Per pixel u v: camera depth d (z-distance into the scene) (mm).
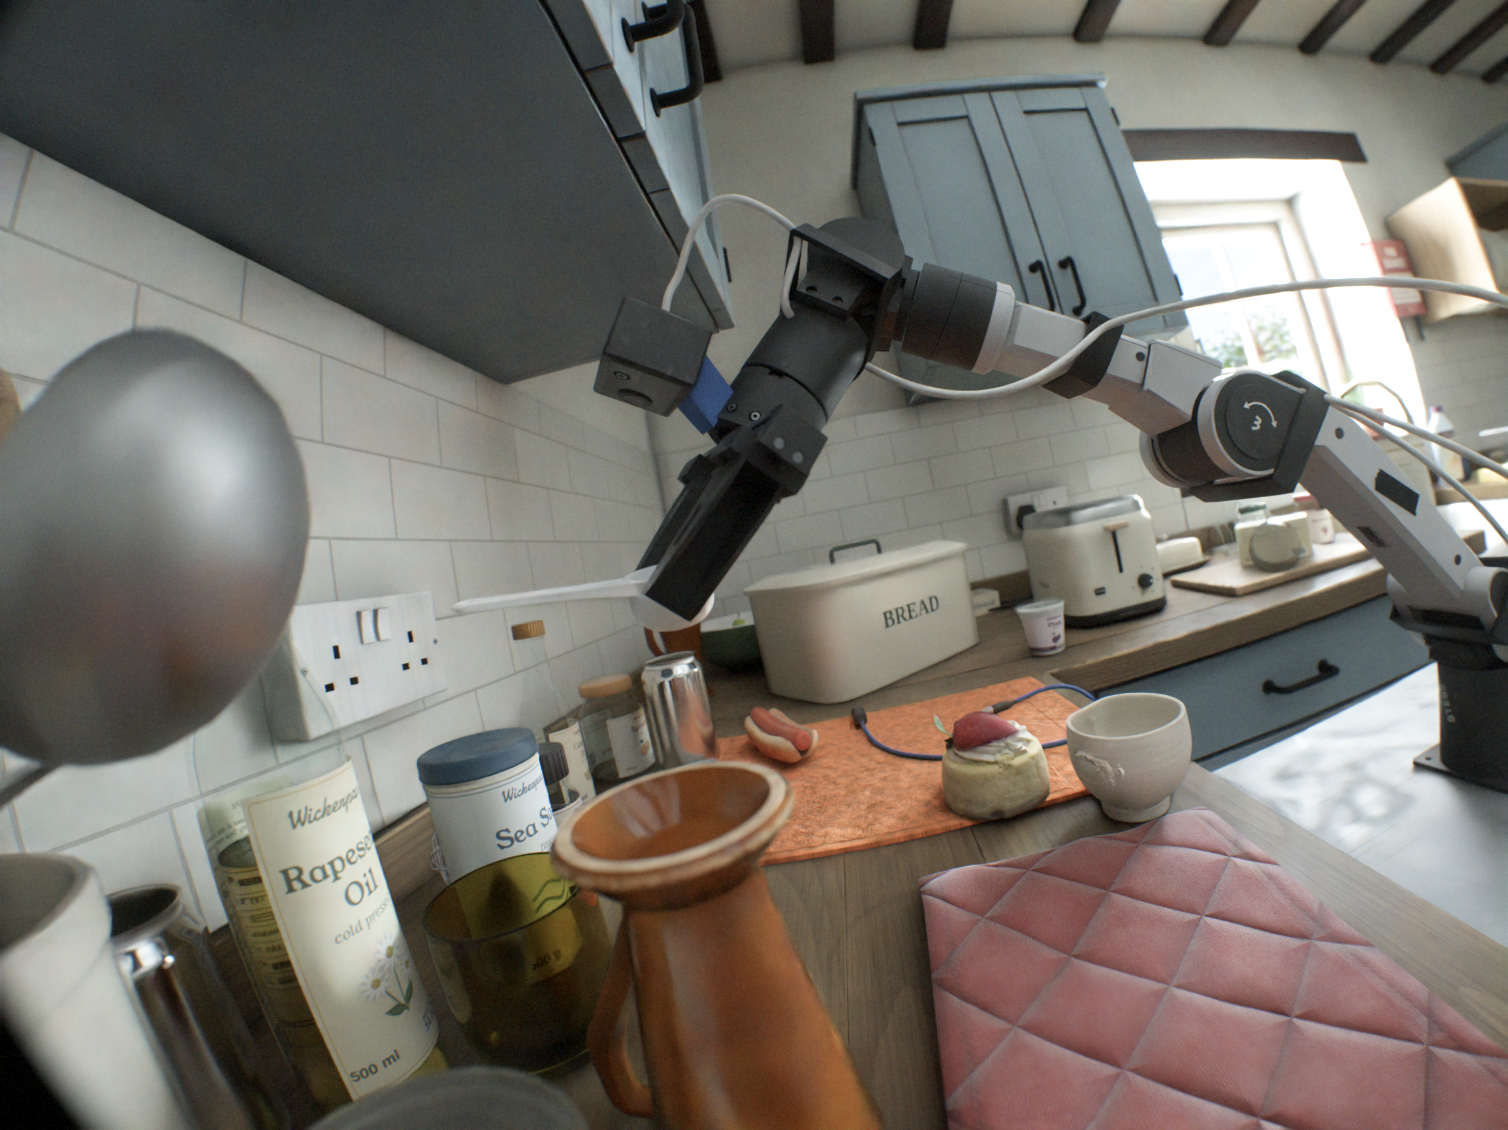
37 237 151
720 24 1239
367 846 176
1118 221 1035
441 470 514
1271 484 279
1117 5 1267
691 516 252
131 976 95
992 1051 155
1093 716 358
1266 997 139
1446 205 1139
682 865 118
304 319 351
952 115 1046
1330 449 291
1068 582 842
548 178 337
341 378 389
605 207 386
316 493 349
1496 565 280
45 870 64
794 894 310
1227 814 280
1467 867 215
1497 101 1428
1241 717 689
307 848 149
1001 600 1276
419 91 234
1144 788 289
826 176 1377
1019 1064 147
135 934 104
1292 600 668
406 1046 151
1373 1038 106
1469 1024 93
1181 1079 121
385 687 348
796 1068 125
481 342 543
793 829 390
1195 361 299
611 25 265
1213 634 664
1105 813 322
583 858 124
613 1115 157
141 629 57
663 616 256
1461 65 1395
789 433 231
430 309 450
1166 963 171
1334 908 180
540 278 457
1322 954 147
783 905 300
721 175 1380
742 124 1393
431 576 471
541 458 742
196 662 67
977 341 314
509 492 642
